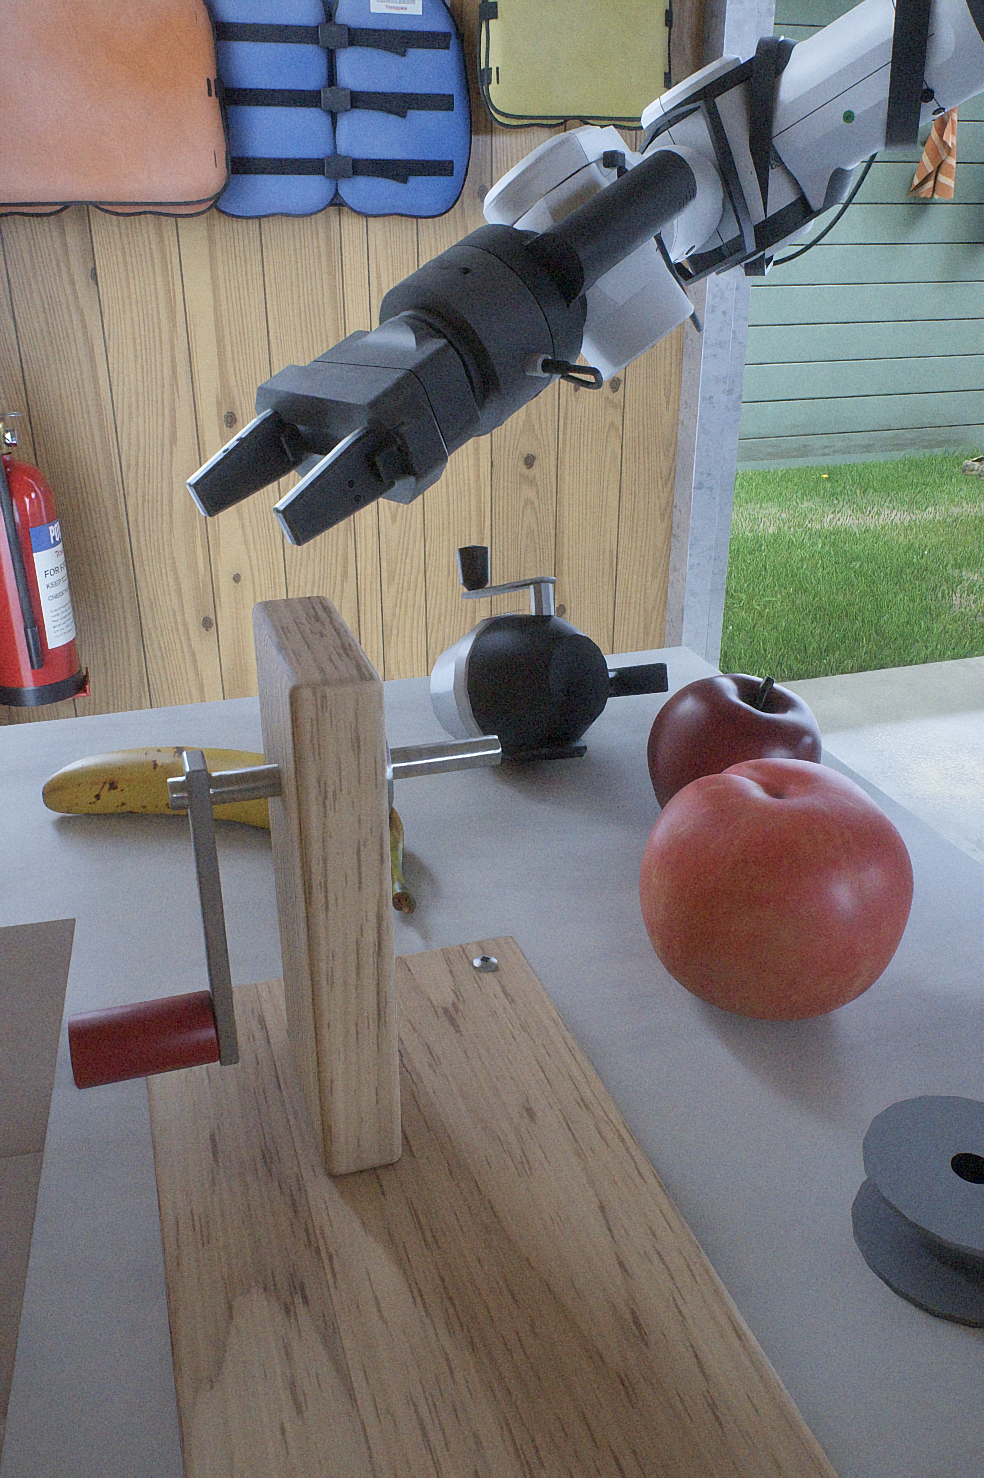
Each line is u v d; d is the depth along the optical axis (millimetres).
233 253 2064
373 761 252
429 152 2033
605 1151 304
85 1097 347
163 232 2017
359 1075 284
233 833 490
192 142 1854
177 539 2227
